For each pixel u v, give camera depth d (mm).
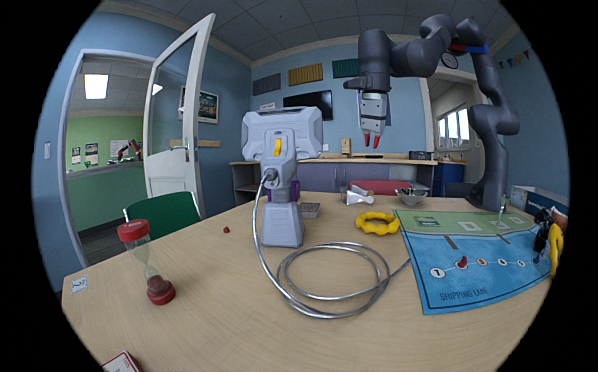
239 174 2306
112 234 1213
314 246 270
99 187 1197
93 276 70
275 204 275
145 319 74
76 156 1039
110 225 1366
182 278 164
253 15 1133
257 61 2203
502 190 238
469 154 1963
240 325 112
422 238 248
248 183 2513
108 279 91
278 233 272
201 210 823
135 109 2537
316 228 351
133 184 1891
